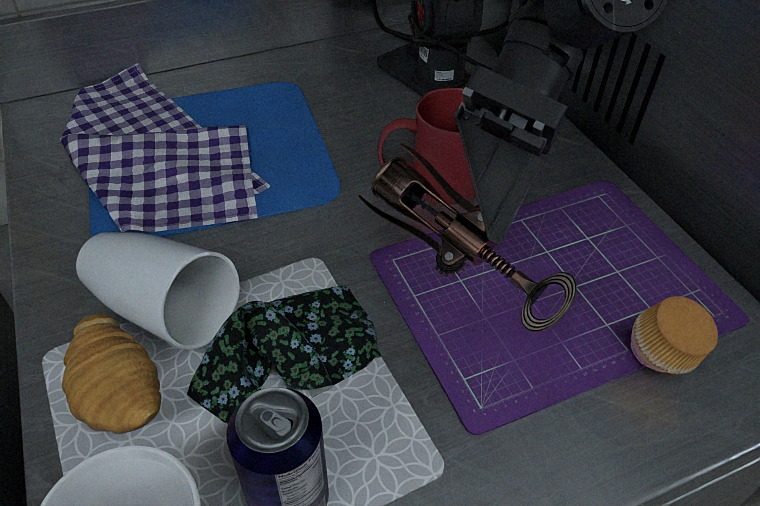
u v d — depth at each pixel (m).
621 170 0.763
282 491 0.410
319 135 0.793
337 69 0.900
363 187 0.734
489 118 0.474
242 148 0.766
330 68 0.901
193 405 0.541
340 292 0.619
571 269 0.651
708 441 0.530
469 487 0.501
